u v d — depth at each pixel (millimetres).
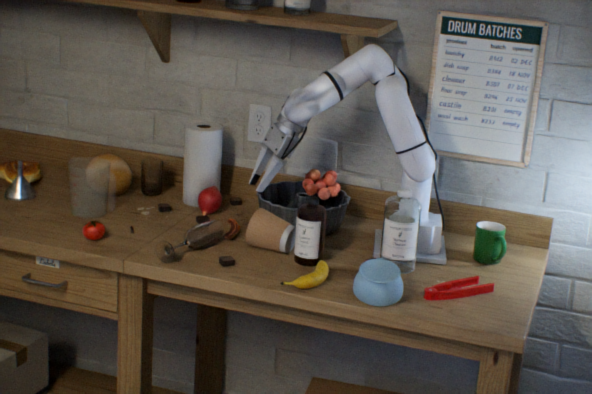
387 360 3068
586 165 2715
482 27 2691
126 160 3145
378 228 2863
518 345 2226
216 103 3015
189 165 2904
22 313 3470
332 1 2816
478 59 2718
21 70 3201
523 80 2694
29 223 2704
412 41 2774
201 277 2440
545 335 2884
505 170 2789
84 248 2557
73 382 3298
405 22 2765
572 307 2835
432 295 2388
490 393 2323
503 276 2573
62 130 3214
